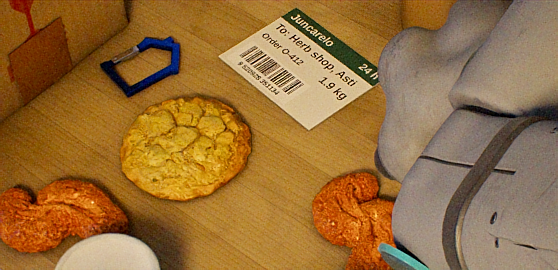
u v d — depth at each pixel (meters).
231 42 0.971
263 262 0.836
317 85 0.934
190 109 0.905
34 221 0.849
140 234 0.857
